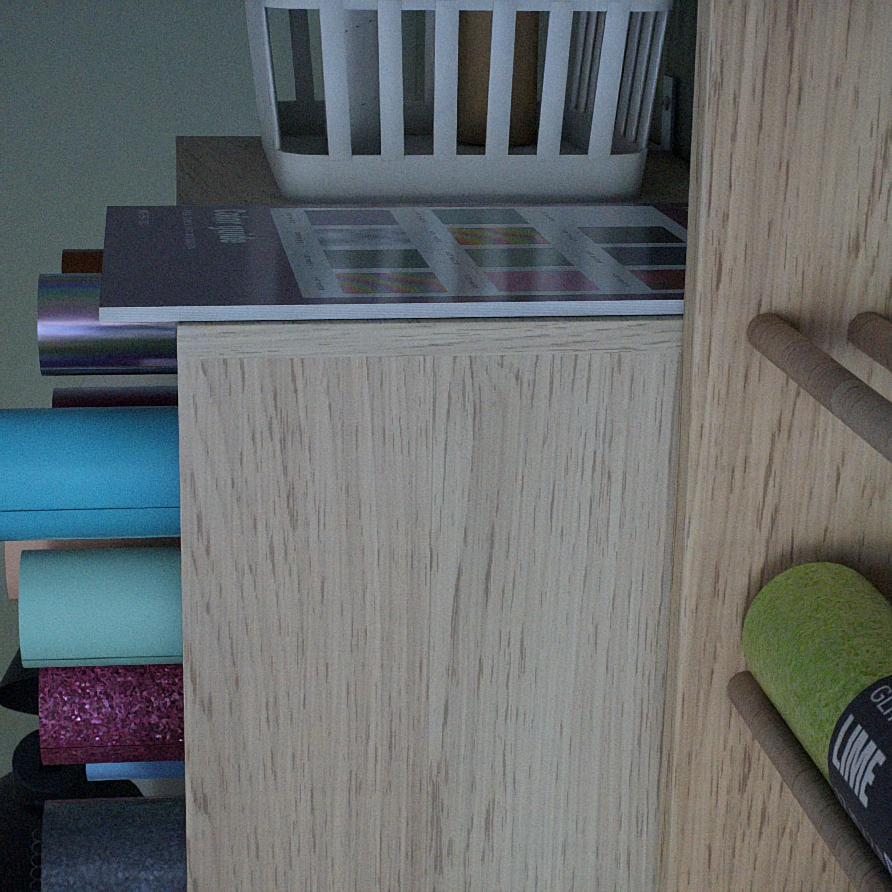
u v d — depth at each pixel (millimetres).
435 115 928
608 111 938
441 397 706
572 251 803
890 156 633
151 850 766
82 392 1052
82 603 818
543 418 713
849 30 621
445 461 712
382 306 701
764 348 623
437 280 742
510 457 715
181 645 828
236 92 2319
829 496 660
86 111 2304
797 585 631
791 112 625
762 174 629
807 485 658
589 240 827
